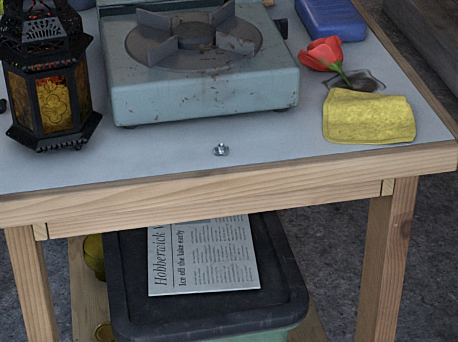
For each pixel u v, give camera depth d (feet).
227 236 5.183
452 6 10.206
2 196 3.432
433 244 7.412
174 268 4.945
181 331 4.528
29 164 3.626
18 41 3.325
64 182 3.510
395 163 3.674
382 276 4.315
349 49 4.487
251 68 3.786
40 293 3.929
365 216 7.758
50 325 4.066
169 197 3.545
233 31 4.095
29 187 3.485
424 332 6.536
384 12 11.493
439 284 6.985
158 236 5.193
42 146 3.571
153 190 3.508
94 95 4.117
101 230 3.784
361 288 4.707
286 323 4.632
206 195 3.576
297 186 3.643
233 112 3.850
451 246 7.386
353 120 3.847
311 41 4.574
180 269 4.936
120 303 4.714
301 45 4.536
